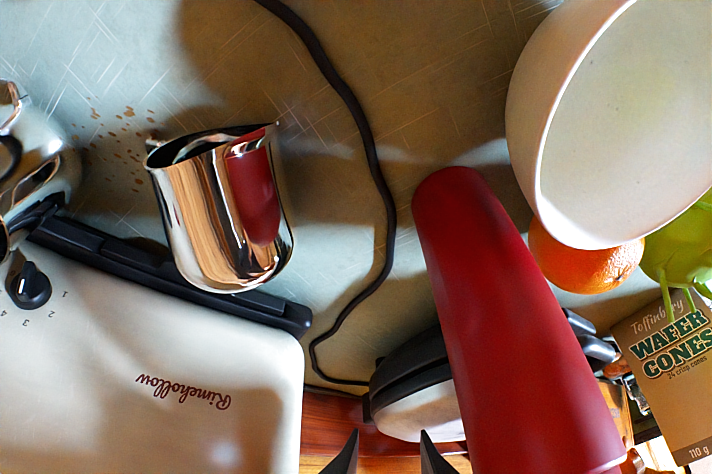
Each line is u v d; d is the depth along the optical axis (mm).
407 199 190
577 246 121
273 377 192
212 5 102
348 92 134
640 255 143
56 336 122
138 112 131
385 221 202
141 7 96
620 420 554
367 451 432
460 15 113
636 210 125
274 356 202
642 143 127
